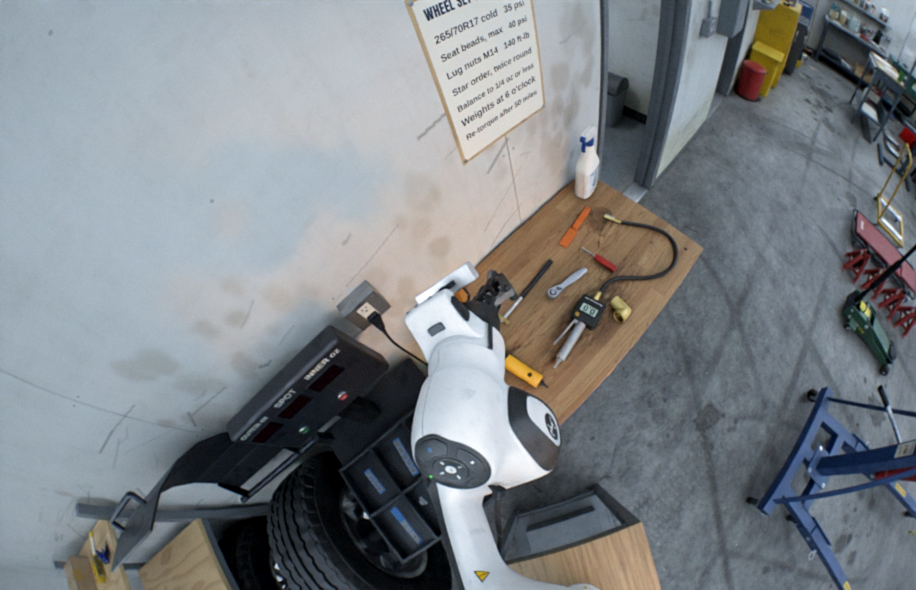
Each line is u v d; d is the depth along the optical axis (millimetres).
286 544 665
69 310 283
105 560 324
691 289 1669
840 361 1088
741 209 1785
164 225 374
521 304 974
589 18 659
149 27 194
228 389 670
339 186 577
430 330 354
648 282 892
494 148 789
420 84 540
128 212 315
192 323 506
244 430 582
